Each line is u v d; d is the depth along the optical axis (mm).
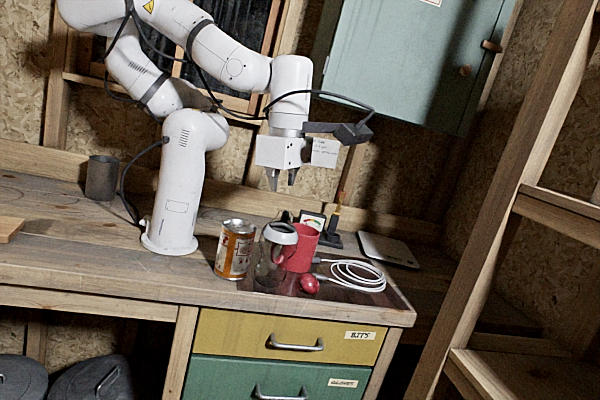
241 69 606
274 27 1094
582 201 521
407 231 1317
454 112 991
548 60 590
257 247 928
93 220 838
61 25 946
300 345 757
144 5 645
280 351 793
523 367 676
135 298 696
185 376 850
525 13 1155
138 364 1106
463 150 1287
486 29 939
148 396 1008
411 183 1357
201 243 870
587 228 482
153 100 728
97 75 1039
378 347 844
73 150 1099
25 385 936
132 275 663
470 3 911
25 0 967
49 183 986
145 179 1085
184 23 664
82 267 646
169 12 668
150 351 1353
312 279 751
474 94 987
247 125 1179
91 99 1068
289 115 650
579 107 917
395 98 947
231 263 724
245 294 702
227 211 1142
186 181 748
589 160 866
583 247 840
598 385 680
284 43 1067
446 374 677
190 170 744
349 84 913
